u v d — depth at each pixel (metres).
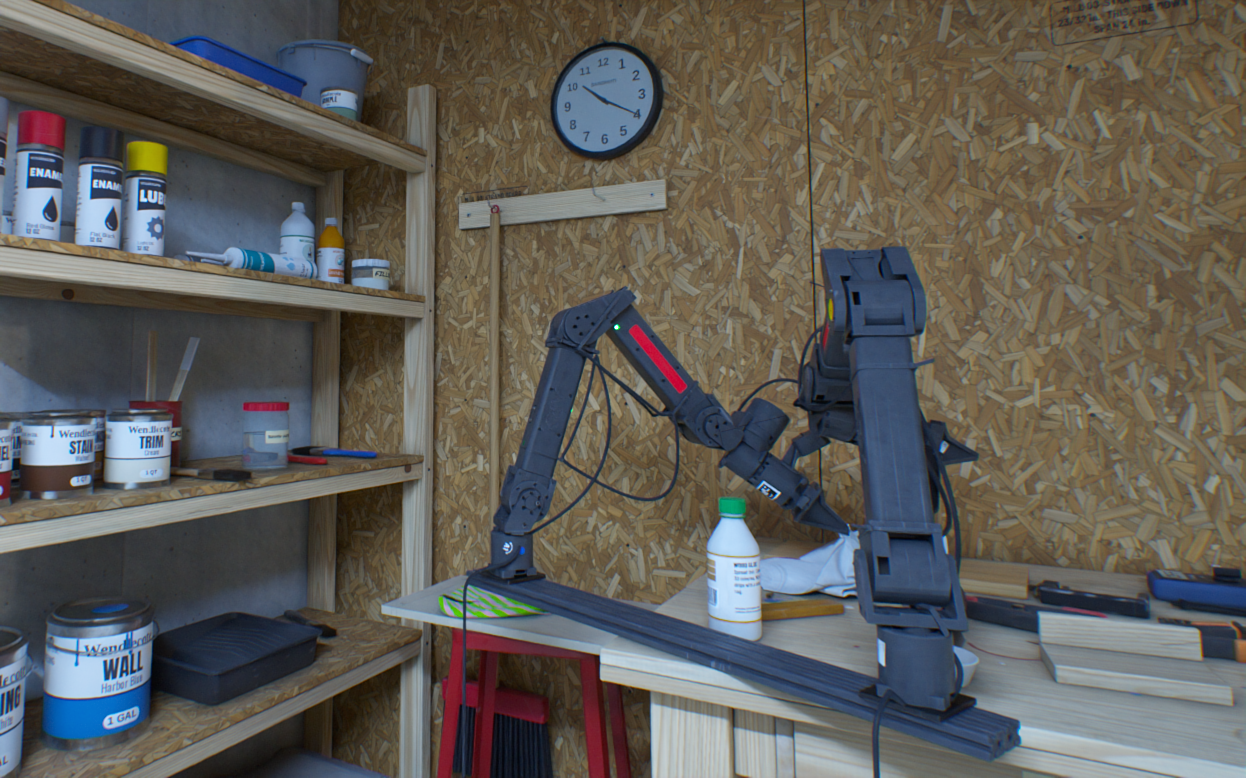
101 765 1.265
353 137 1.817
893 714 0.738
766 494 1.257
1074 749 0.728
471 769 1.864
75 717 1.319
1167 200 1.368
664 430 1.770
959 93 1.537
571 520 1.862
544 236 1.957
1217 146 1.341
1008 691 0.832
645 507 1.777
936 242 1.536
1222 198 1.333
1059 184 1.446
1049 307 1.439
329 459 1.873
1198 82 1.360
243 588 1.963
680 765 0.934
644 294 1.818
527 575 1.185
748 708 0.869
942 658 0.727
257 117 1.749
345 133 1.795
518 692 1.835
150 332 1.647
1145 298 1.372
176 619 1.798
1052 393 1.426
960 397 1.496
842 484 1.583
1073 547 1.394
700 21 1.804
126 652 1.359
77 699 1.322
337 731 2.146
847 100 1.636
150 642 1.416
